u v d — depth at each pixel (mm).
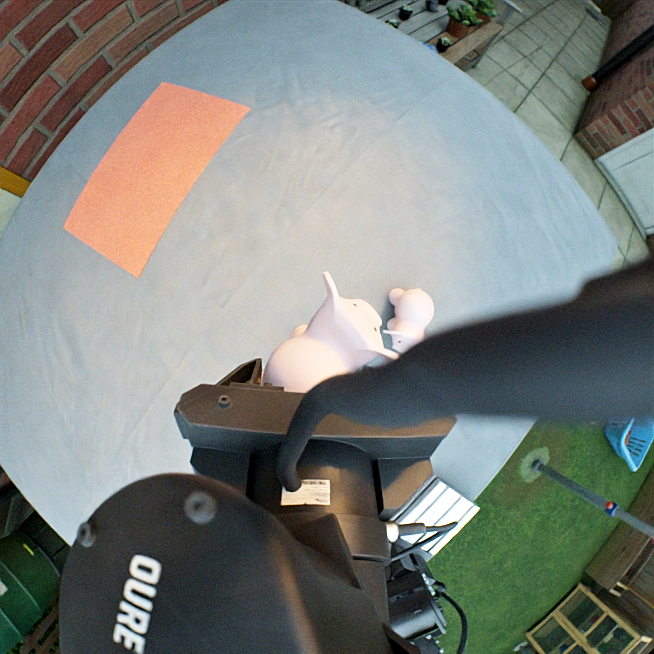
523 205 500
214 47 466
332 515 83
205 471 120
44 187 443
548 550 1487
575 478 1492
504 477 1452
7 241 436
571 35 1574
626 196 1521
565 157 1498
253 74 471
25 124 357
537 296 500
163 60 459
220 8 465
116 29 363
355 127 481
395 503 118
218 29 466
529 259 500
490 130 498
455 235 490
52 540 1099
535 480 1468
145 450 458
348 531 91
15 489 994
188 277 465
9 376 436
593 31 1630
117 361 456
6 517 1085
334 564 69
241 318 469
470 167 494
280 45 474
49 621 848
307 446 121
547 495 1475
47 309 446
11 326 438
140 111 455
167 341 462
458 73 496
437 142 490
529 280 499
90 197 450
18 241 439
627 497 1552
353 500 106
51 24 219
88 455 449
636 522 616
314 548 75
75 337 450
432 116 490
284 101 474
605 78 1324
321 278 477
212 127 464
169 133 460
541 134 1486
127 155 454
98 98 494
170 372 462
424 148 488
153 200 458
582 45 1582
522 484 1461
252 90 471
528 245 500
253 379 159
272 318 472
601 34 1647
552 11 1572
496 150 498
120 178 454
